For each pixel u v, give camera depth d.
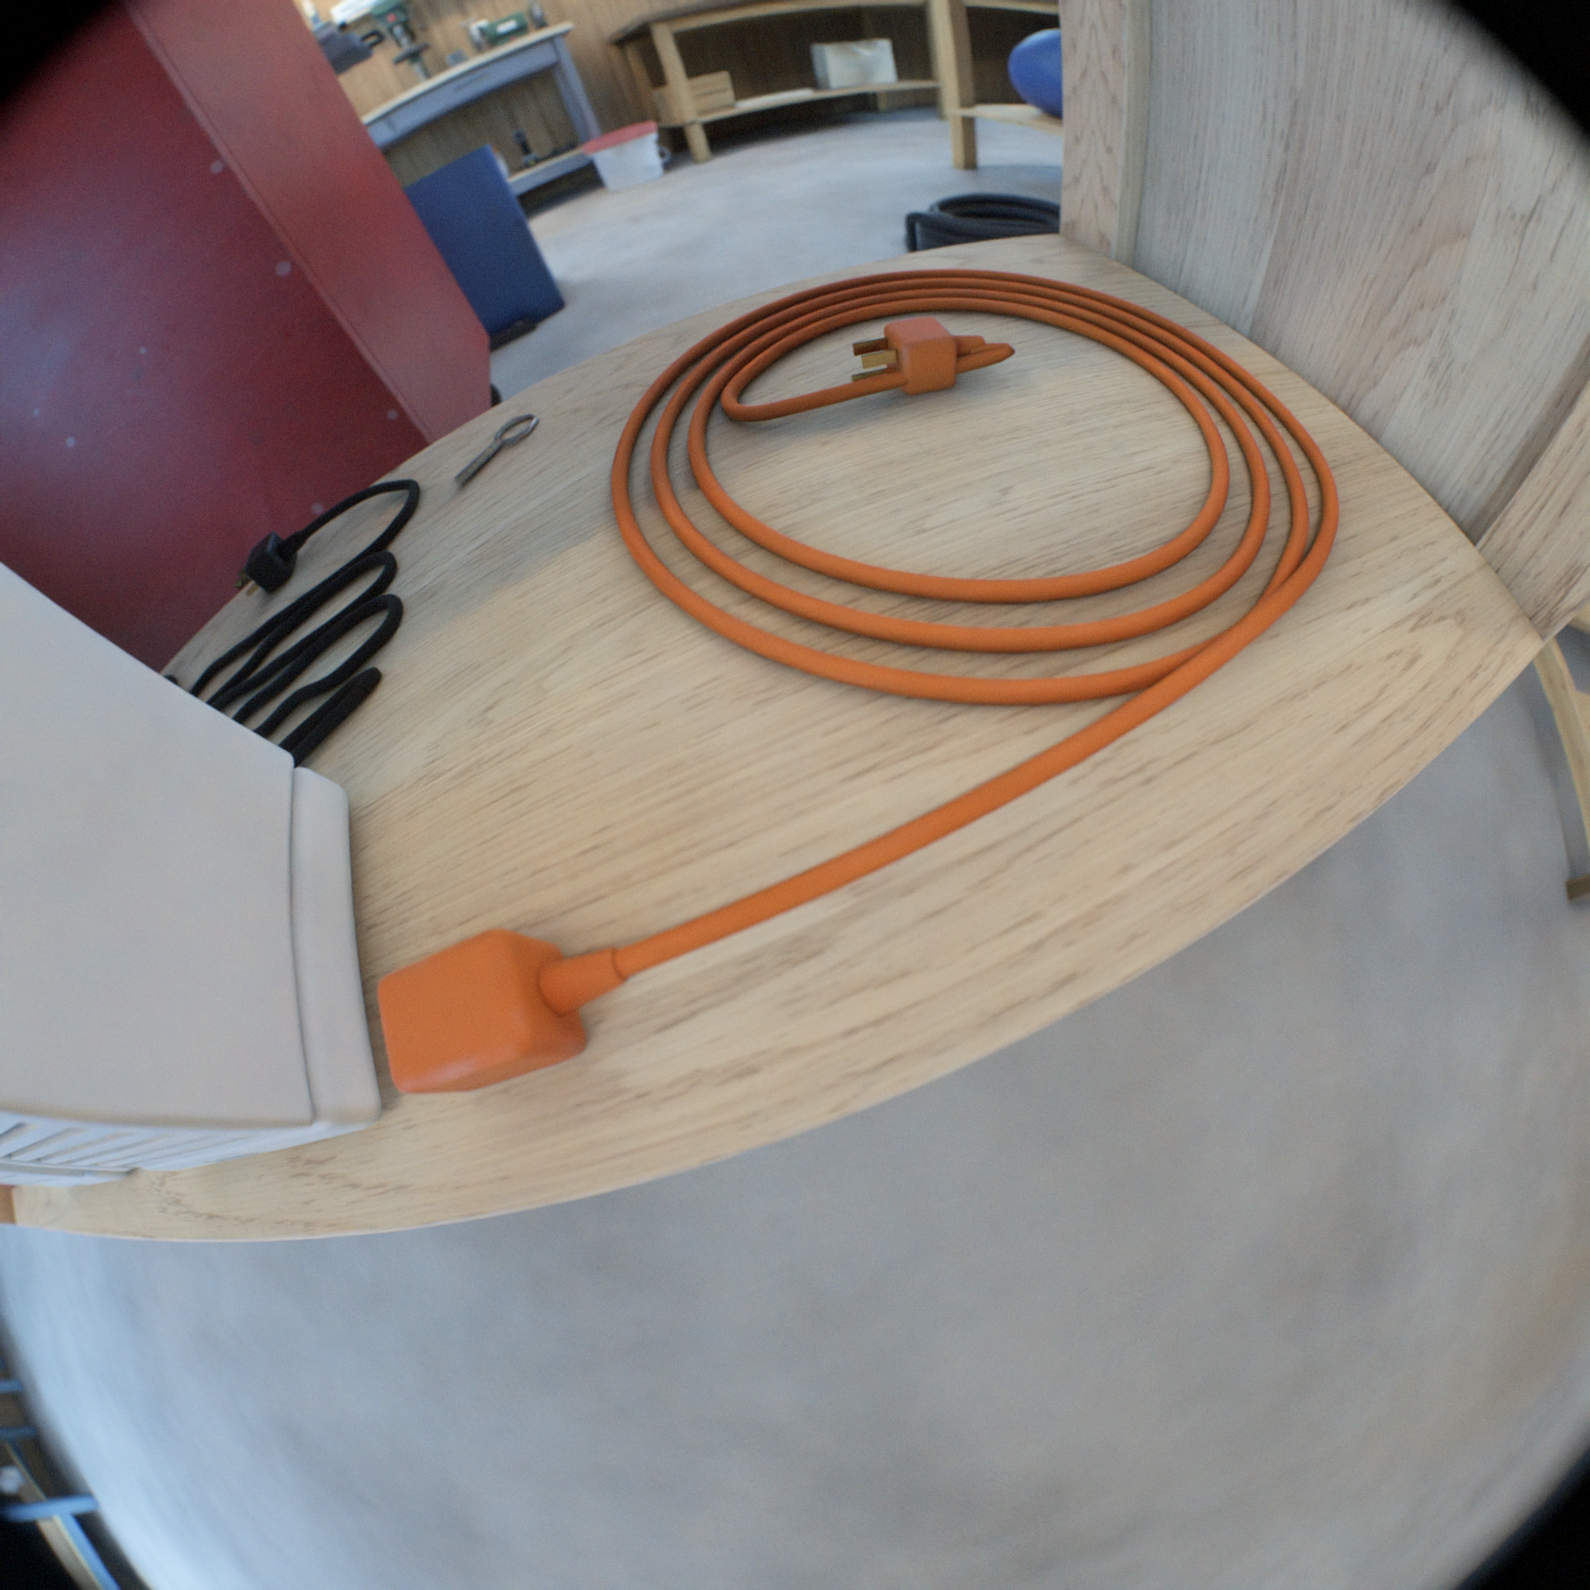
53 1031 0.058
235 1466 0.281
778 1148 0.399
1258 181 0.140
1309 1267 0.265
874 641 0.181
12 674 0.063
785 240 0.991
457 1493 0.293
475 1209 0.141
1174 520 0.178
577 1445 0.317
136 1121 0.070
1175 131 0.156
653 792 0.178
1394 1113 0.288
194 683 0.288
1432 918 0.331
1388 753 0.132
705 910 0.161
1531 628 0.125
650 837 0.173
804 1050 0.143
